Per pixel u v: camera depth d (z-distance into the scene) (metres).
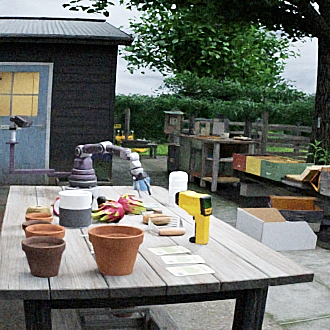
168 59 28.202
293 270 1.277
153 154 12.799
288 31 8.121
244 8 8.037
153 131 16.086
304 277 1.250
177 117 11.939
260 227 3.846
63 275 1.183
